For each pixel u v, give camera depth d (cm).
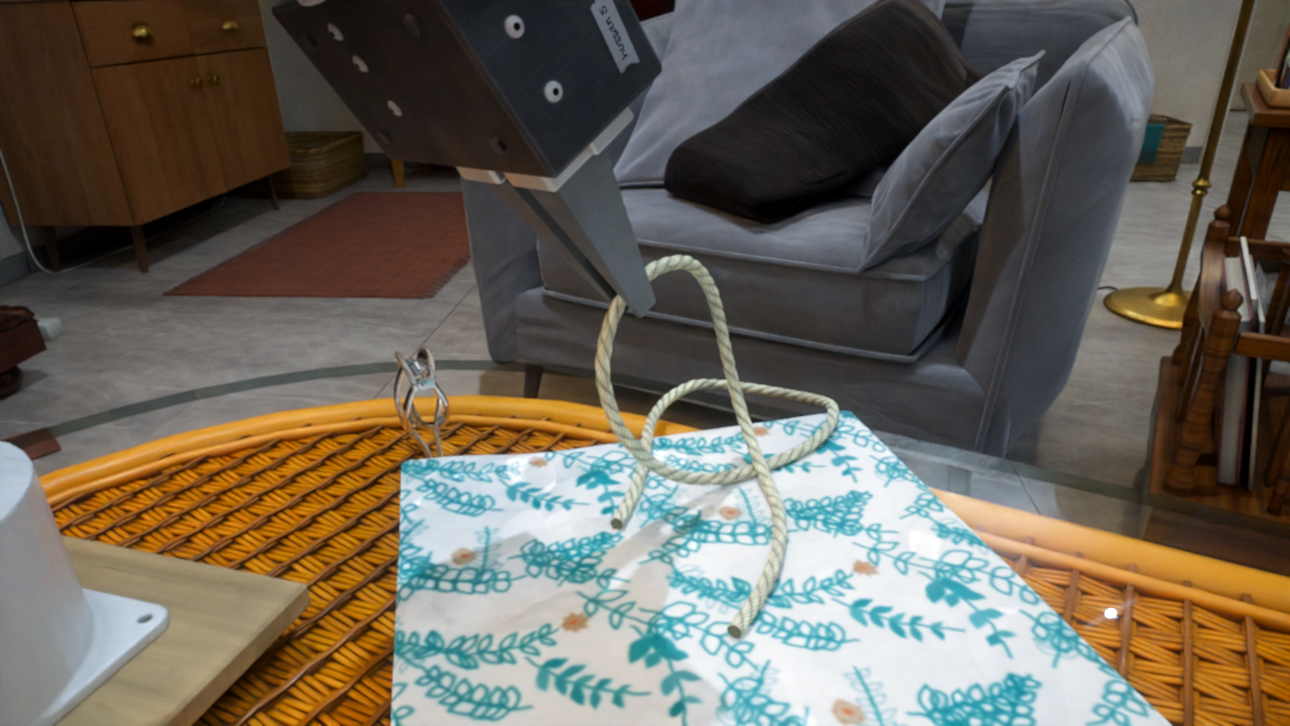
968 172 100.1
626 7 25.3
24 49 221.8
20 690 26.8
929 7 145.1
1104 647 34.1
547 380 174.7
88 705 28.8
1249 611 35.0
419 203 326.5
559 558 37.4
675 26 158.8
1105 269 232.0
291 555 40.7
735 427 48.0
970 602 34.0
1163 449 106.2
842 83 131.0
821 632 32.7
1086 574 37.9
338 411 53.8
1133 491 131.4
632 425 51.1
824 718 28.8
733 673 30.9
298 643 35.3
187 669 30.2
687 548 37.8
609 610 34.2
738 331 121.8
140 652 31.1
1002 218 101.6
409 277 240.3
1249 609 35.0
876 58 131.4
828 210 125.0
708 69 145.5
